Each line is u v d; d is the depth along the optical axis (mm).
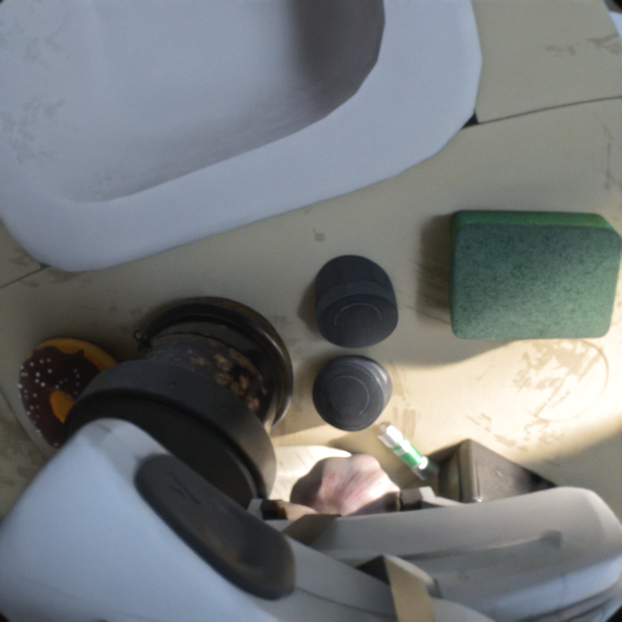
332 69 365
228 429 237
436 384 343
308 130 277
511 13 232
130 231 319
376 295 291
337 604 77
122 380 240
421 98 258
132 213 313
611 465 353
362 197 295
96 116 388
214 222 308
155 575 69
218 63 392
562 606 119
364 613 76
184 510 79
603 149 256
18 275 358
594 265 256
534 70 245
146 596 68
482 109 261
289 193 293
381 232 302
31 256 349
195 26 381
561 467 360
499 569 134
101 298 354
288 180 290
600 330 272
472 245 264
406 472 382
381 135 270
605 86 238
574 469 359
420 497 225
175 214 309
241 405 254
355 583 86
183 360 275
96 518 73
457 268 271
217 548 76
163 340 296
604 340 308
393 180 287
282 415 343
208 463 241
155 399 232
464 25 236
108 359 358
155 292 345
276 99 379
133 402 233
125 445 85
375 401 323
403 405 354
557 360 320
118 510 72
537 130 260
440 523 175
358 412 324
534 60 242
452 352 330
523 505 178
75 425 247
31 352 362
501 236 259
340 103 276
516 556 145
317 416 370
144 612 68
